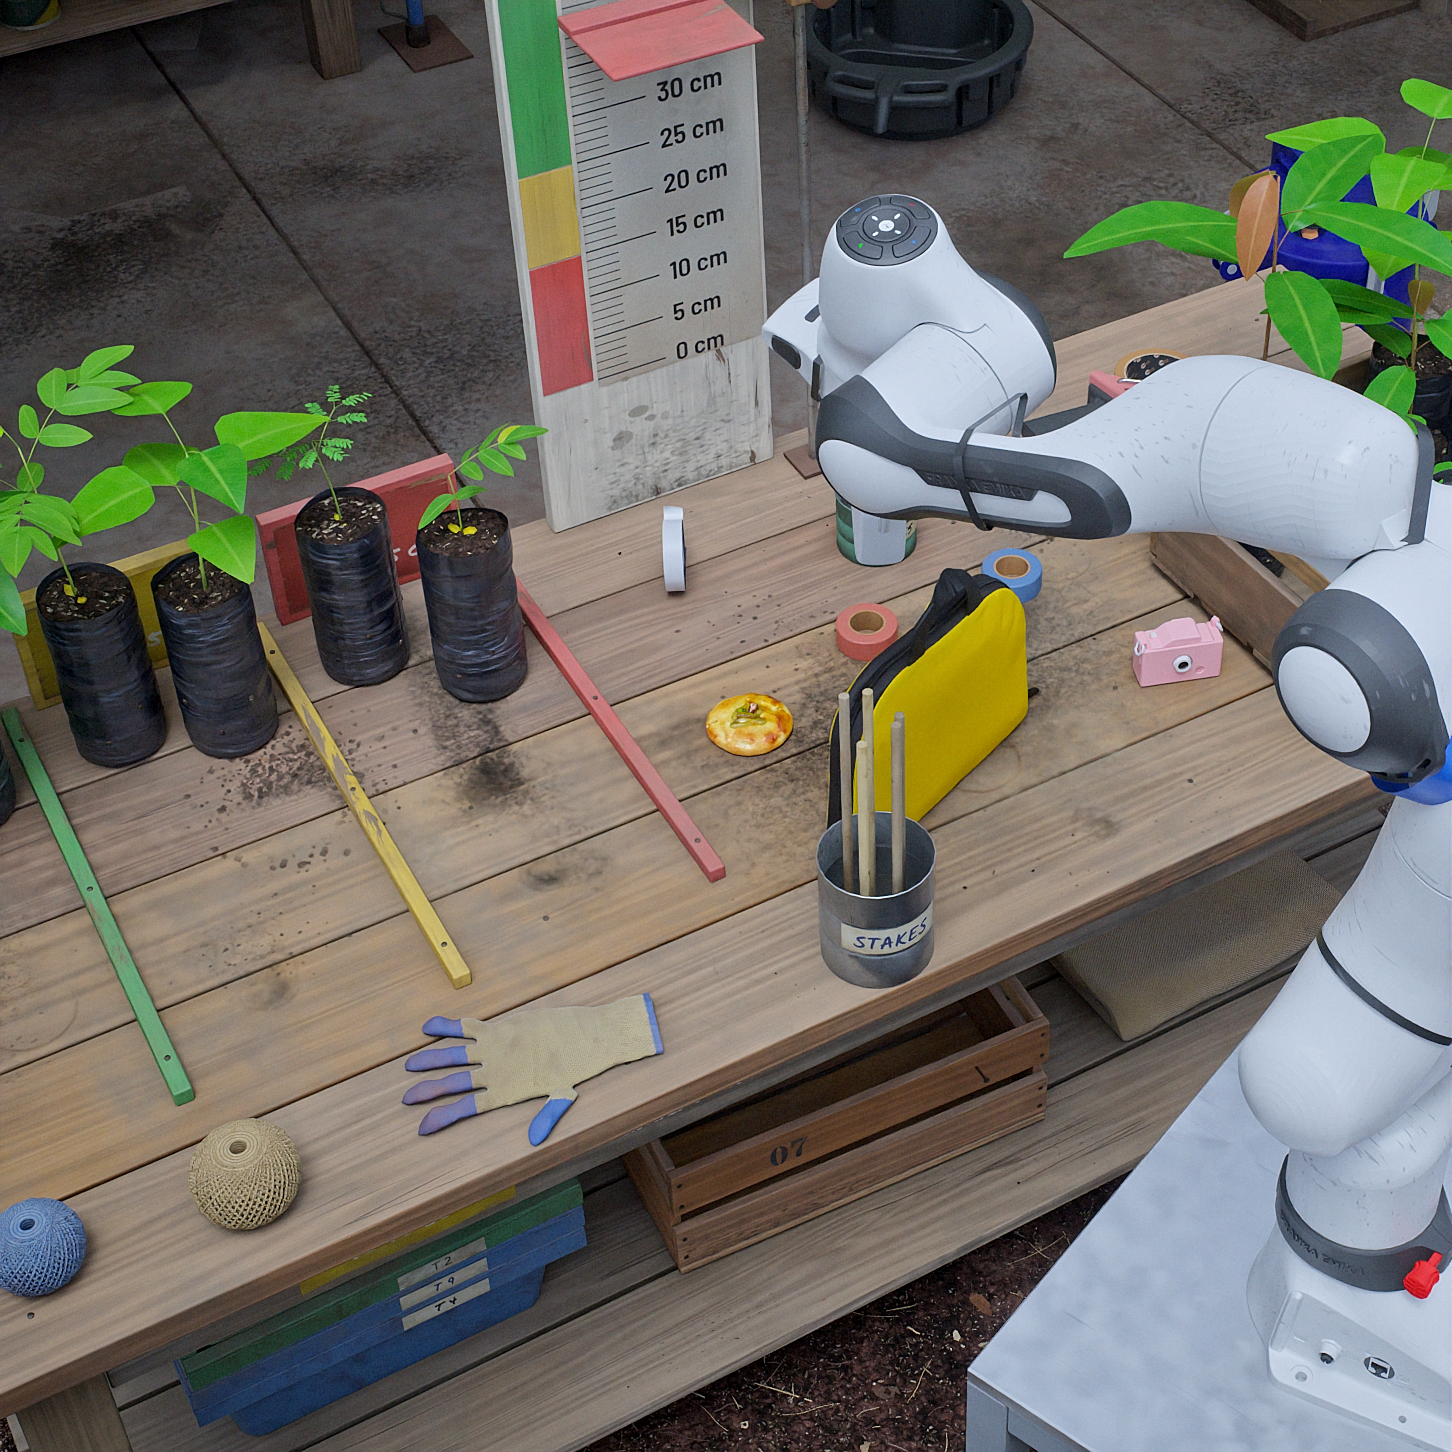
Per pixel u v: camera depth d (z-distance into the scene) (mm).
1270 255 3872
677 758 2415
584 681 2472
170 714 2453
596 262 2499
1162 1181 2011
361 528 2391
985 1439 1921
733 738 2413
